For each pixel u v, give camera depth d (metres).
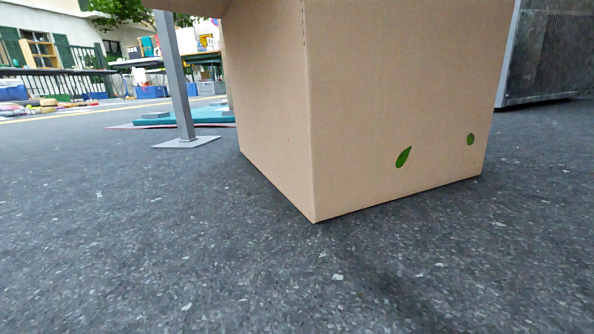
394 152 0.229
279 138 0.255
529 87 0.721
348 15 0.176
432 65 0.219
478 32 0.230
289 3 0.178
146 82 7.787
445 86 0.232
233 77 0.405
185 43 4.878
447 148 0.257
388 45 0.196
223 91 4.543
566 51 0.736
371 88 0.200
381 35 0.191
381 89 0.204
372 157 0.221
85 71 6.261
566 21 0.702
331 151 0.202
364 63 0.192
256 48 0.266
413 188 0.253
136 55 5.298
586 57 0.780
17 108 2.920
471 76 0.242
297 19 0.172
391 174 0.236
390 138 0.223
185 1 0.334
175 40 0.527
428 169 0.254
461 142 0.263
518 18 0.635
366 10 0.181
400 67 0.206
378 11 0.185
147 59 4.687
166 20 0.502
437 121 0.240
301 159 0.213
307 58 0.173
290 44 0.190
